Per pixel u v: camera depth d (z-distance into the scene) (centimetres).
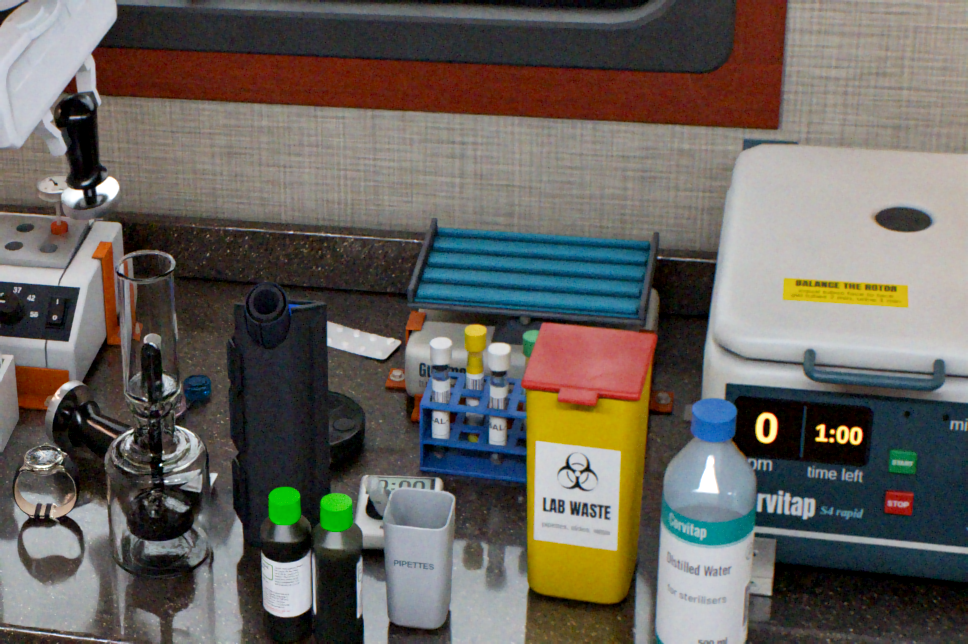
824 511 198.2
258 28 240.9
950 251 200.9
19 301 236.8
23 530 219.4
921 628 195.4
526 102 235.8
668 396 226.4
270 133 246.7
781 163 216.7
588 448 195.0
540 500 198.9
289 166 247.7
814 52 225.2
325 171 246.7
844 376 188.8
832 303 195.8
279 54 241.6
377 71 239.3
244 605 206.7
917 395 191.1
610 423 193.2
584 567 200.5
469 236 234.6
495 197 242.1
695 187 234.9
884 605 198.4
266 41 241.3
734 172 217.8
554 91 234.4
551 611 202.0
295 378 204.6
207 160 250.4
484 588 205.5
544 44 232.2
